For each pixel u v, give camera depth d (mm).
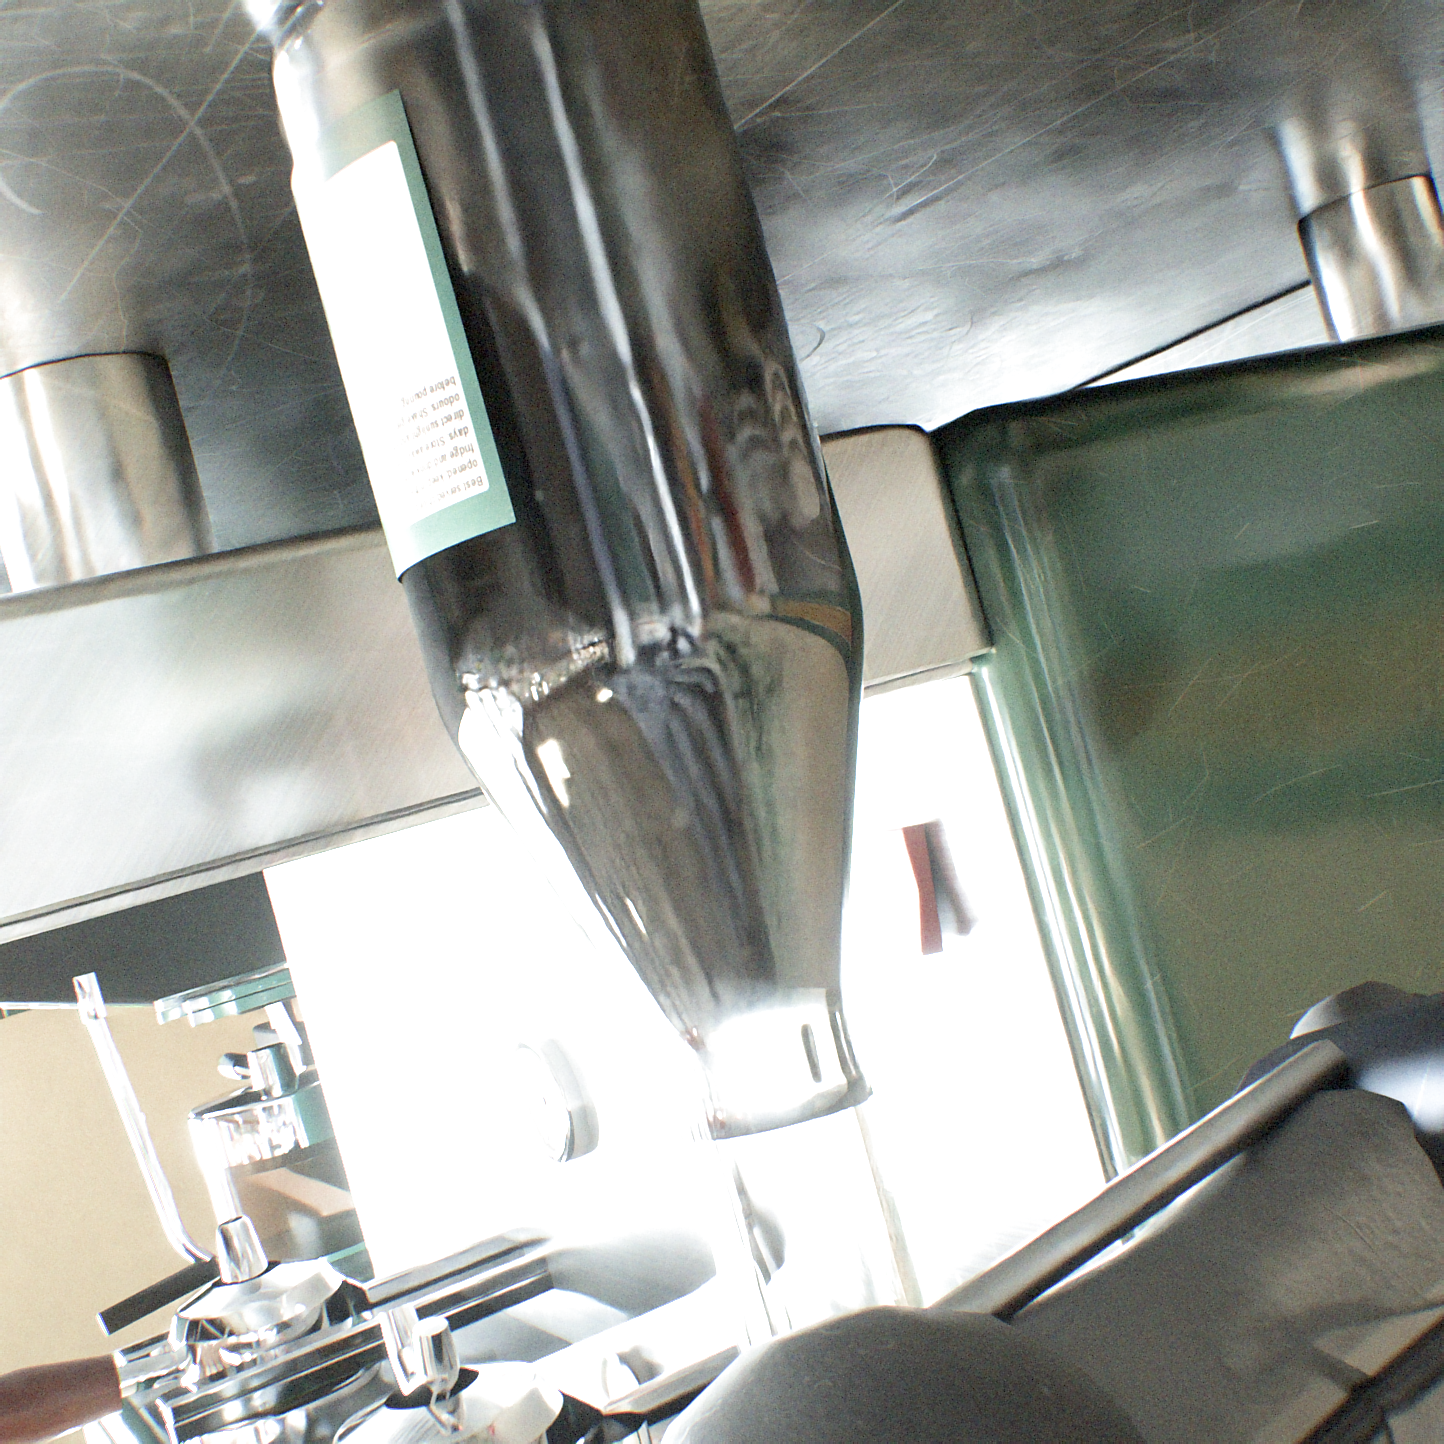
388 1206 899
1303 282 640
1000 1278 72
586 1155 648
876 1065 459
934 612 372
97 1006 861
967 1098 426
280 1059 1113
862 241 409
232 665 306
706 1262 579
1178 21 314
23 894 286
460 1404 493
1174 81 349
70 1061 2104
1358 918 404
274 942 1394
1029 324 575
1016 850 389
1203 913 384
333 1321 700
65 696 293
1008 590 379
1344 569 416
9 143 233
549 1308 724
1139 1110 380
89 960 1331
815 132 321
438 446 208
